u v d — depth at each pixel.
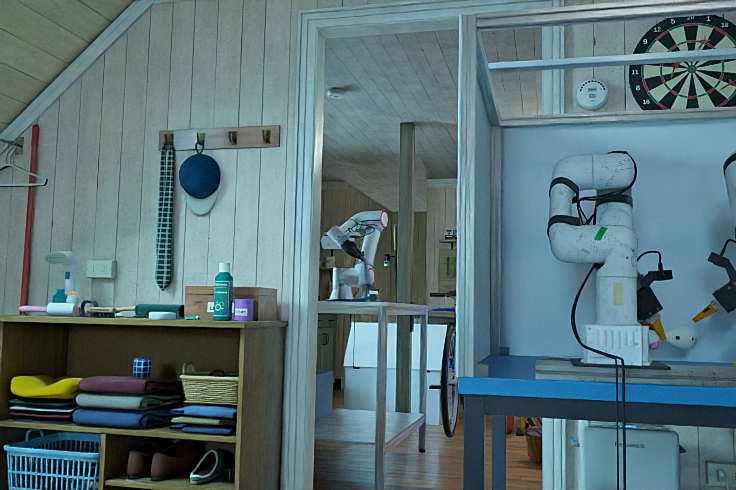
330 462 4.012
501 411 1.449
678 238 2.193
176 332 2.967
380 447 3.324
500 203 2.324
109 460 2.593
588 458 2.308
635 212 2.230
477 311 1.867
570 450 2.578
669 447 2.254
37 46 3.030
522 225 2.310
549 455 2.579
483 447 1.451
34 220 3.215
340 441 3.414
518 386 1.436
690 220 2.190
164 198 3.015
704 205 2.184
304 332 2.846
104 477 2.563
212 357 2.918
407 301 5.245
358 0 2.941
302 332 2.846
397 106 4.978
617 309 1.449
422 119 5.301
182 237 3.030
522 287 2.291
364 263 4.105
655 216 2.215
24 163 3.257
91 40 3.214
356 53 3.971
